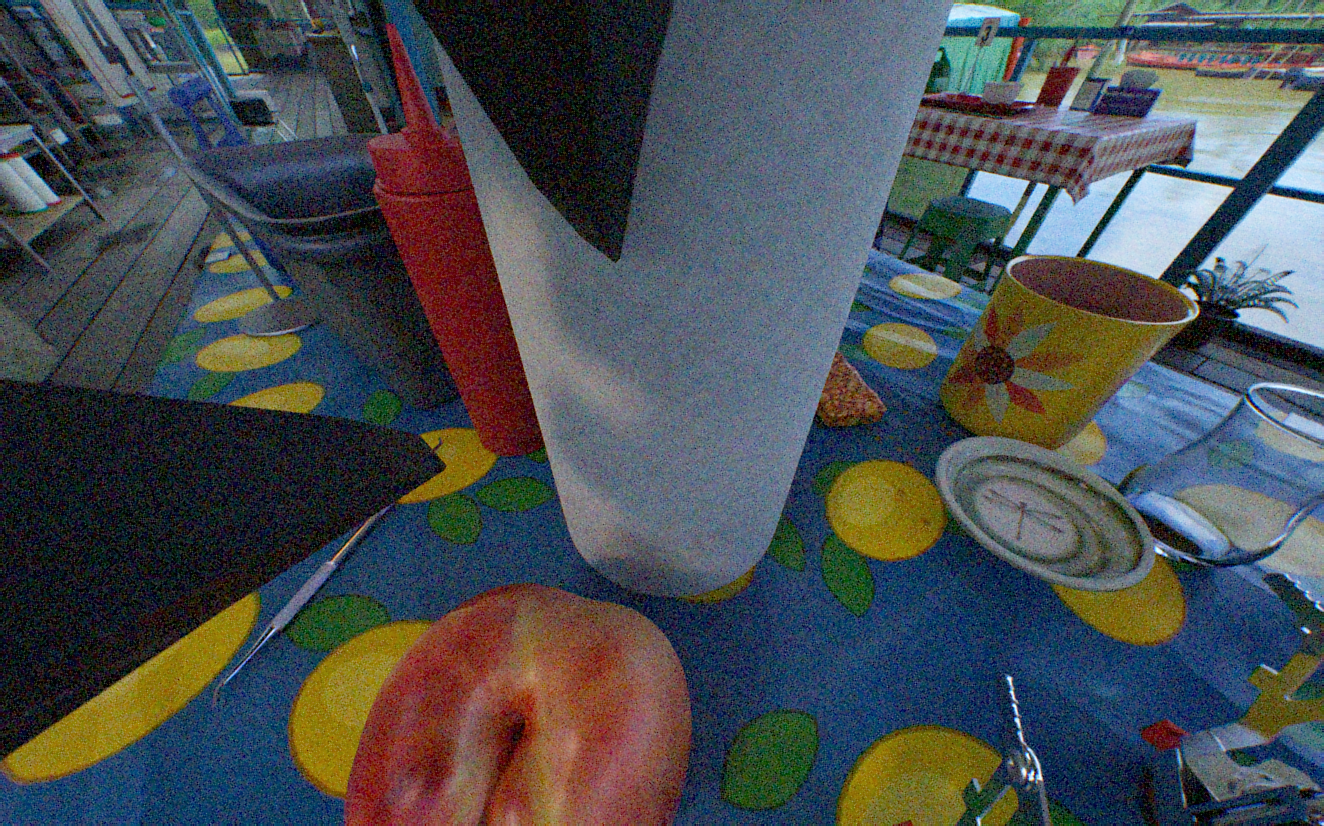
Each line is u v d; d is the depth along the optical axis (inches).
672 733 4.53
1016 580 8.49
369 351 11.38
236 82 338.53
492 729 4.37
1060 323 8.87
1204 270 63.45
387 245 8.54
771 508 7.23
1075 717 6.80
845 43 2.83
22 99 155.04
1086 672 7.29
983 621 7.90
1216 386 60.85
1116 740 6.59
